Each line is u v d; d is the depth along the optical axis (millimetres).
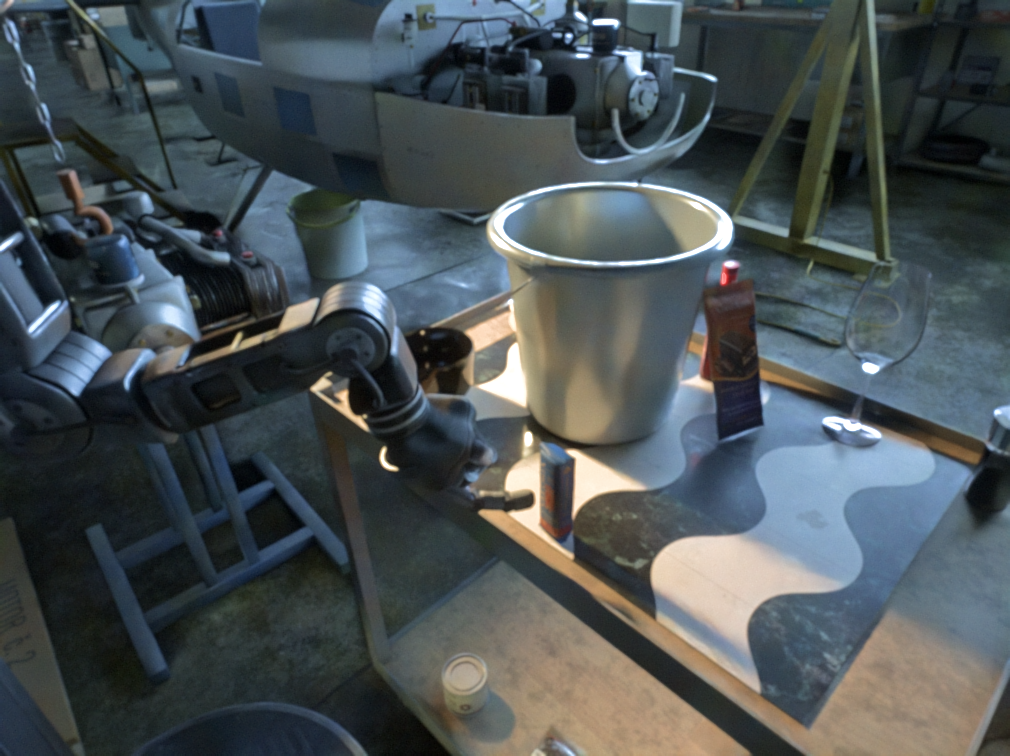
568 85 1915
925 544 710
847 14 2741
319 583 1728
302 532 1827
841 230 3597
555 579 682
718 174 4504
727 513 754
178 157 5414
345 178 2429
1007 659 596
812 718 558
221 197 4486
